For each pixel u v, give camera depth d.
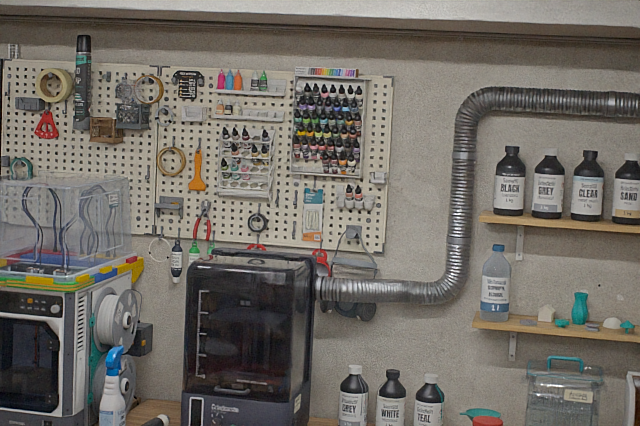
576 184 3.270
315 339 3.612
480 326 3.311
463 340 3.508
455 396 3.531
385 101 3.487
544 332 3.272
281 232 3.578
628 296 3.386
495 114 3.419
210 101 3.610
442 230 3.488
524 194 3.423
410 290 3.432
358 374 3.441
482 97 3.326
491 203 3.448
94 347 3.334
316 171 3.513
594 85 3.347
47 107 3.710
